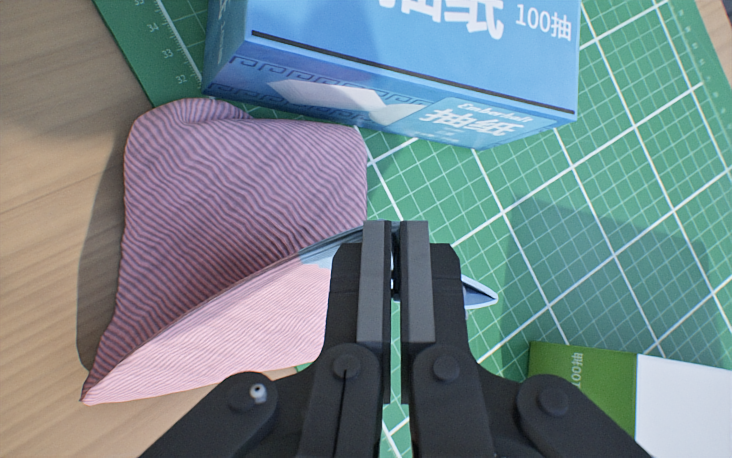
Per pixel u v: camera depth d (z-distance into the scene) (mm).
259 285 173
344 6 208
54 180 222
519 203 309
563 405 113
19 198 217
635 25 358
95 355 222
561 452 108
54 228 221
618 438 110
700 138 371
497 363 293
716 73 383
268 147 228
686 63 373
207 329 186
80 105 229
